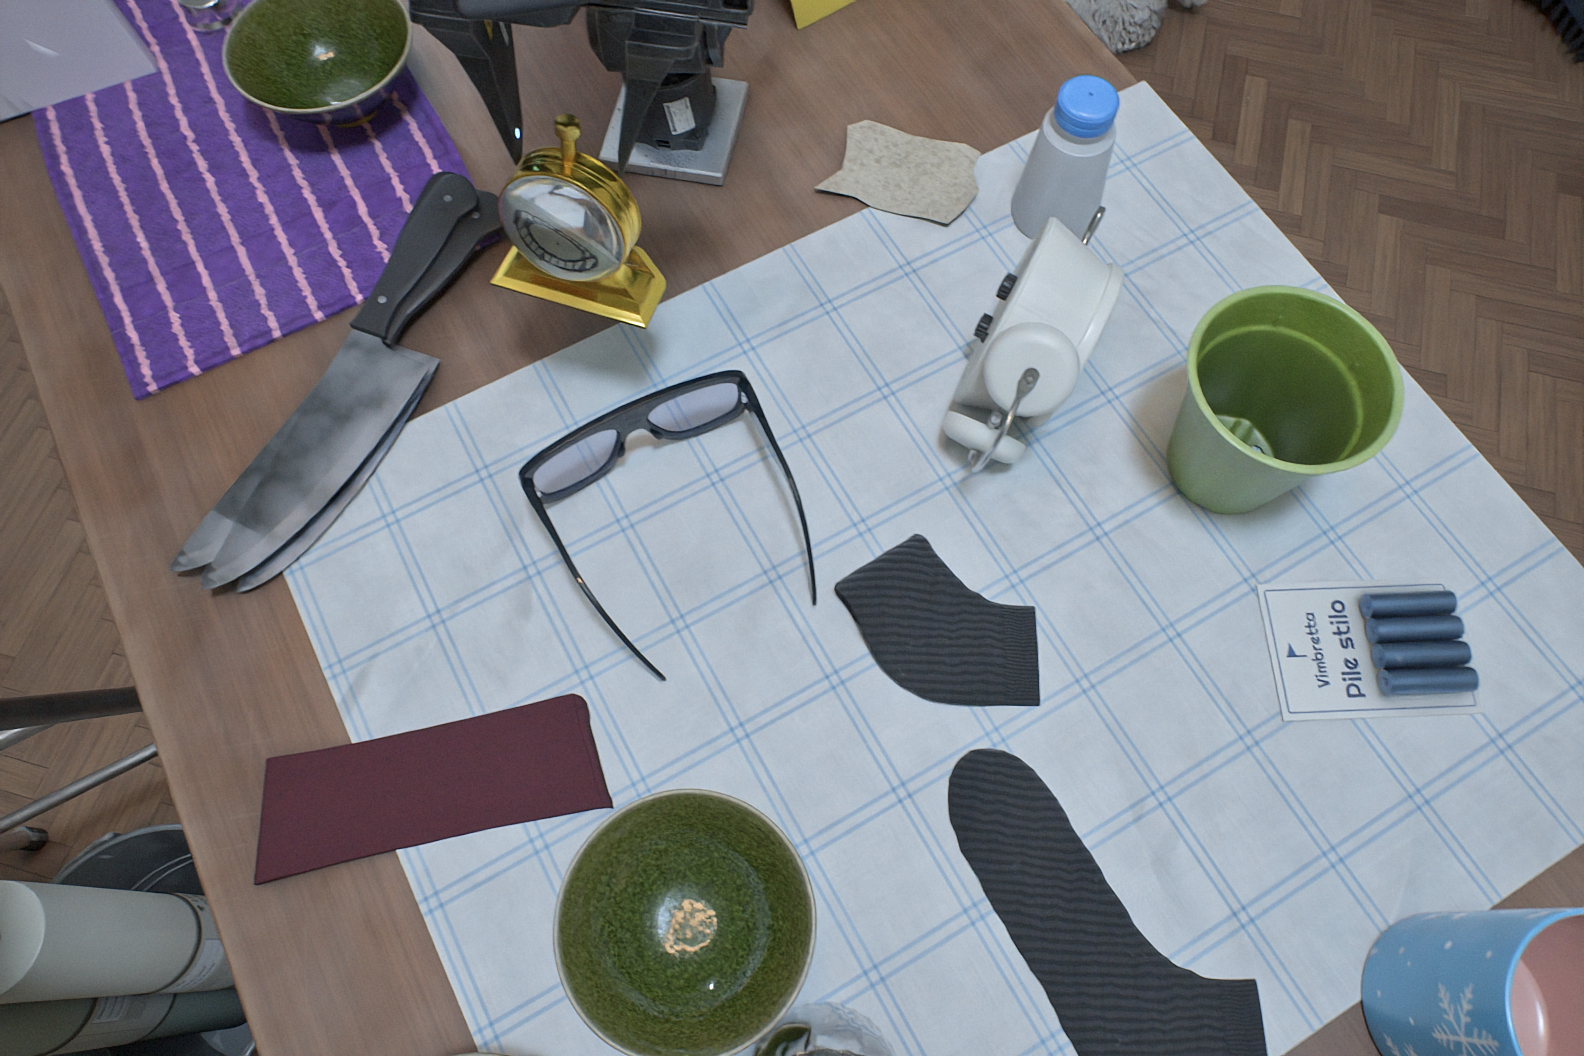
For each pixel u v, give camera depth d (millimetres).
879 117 773
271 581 635
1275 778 590
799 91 783
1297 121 1740
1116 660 616
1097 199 700
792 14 812
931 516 651
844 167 750
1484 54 1796
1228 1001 542
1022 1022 542
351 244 725
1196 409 572
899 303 710
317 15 755
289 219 733
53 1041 899
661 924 547
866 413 678
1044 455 667
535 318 706
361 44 765
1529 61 1790
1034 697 604
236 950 556
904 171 752
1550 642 620
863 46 800
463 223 711
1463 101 1756
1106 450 668
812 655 617
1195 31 1816
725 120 756
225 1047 1208
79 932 796
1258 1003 541
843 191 742
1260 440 668
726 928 546
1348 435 585
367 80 762
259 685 610
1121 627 624
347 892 567
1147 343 699
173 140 760
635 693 608
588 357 694
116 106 771
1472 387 1547
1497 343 1576
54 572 1433
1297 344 607
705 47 663
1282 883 568
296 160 753
